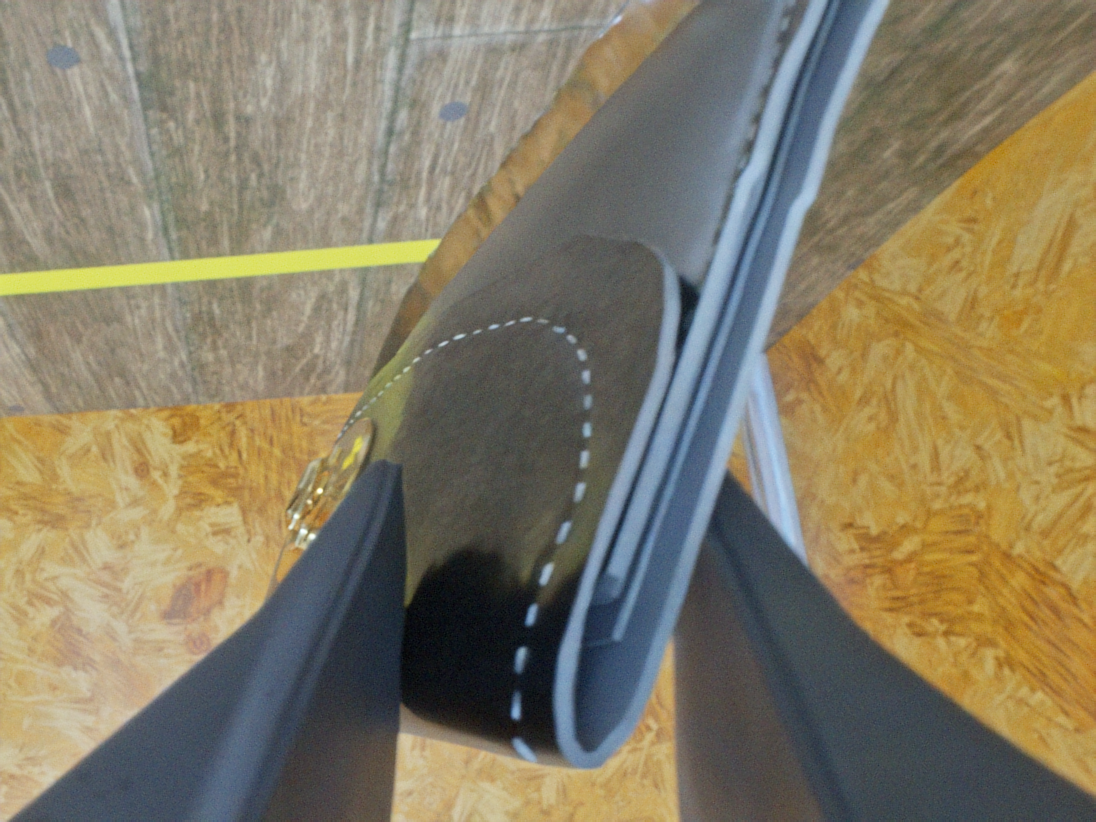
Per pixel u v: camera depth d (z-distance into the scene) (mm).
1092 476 421
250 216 483
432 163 450
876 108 427
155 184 454
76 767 58
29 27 357
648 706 641
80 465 701
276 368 655
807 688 54
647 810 625
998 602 471
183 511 689
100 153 430
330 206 479
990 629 477
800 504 642
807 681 55
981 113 439
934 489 510
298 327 600
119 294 550
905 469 532
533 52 383
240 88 396
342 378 677
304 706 60
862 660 55
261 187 461
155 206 471
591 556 67
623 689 70
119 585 678
